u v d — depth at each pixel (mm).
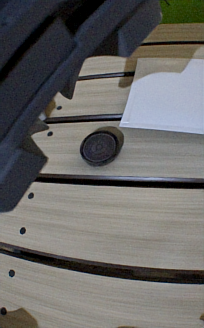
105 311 145
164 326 130
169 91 227
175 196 181
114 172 207
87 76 298
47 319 148
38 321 148
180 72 242
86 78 299
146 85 241
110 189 198
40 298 159
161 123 209
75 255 173
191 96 217
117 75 287
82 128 246
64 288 160
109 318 141
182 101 215
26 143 50
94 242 176
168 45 299
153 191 188
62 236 185
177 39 304
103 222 184
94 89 277
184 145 205
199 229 162
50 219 196
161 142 213
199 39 295
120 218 182
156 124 210
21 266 177
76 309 149
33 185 219
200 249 154
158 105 219
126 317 140
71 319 146
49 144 244
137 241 169
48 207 202
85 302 151
